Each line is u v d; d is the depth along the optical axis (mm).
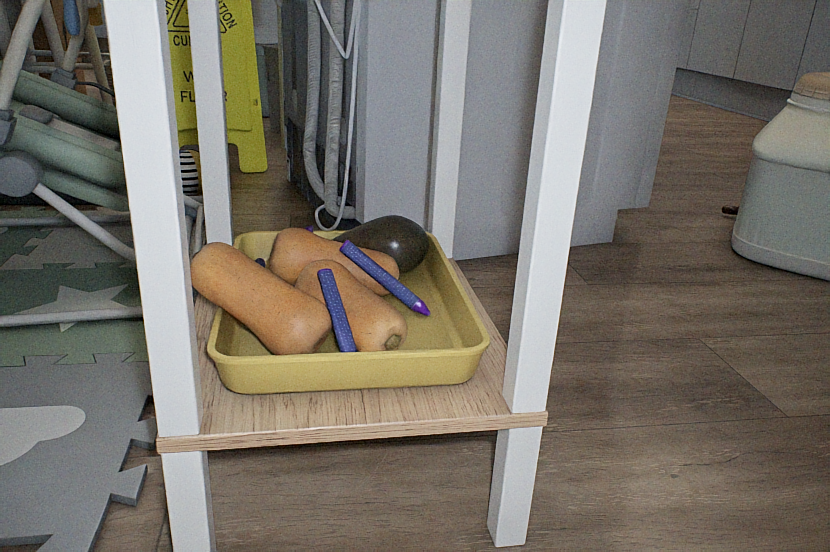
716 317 1008
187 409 457
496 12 1024
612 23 1119
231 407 498
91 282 993
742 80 2933
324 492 616
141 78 368
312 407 503
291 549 551
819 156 1115
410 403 514
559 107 418
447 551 557
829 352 921
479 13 1013
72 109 1054
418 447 684
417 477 641
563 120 422
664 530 592
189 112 1565
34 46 2299
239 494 608
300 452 667
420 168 1074
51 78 1084
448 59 709
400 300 646
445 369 525
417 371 522
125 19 355
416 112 1034
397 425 491
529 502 549
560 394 789
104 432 666
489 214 1164
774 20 2728
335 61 1071
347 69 1070
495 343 610
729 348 917
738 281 1147
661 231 1383
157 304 422
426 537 571
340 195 1299
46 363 779
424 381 529
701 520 606
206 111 686
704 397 798
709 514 613
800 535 594
